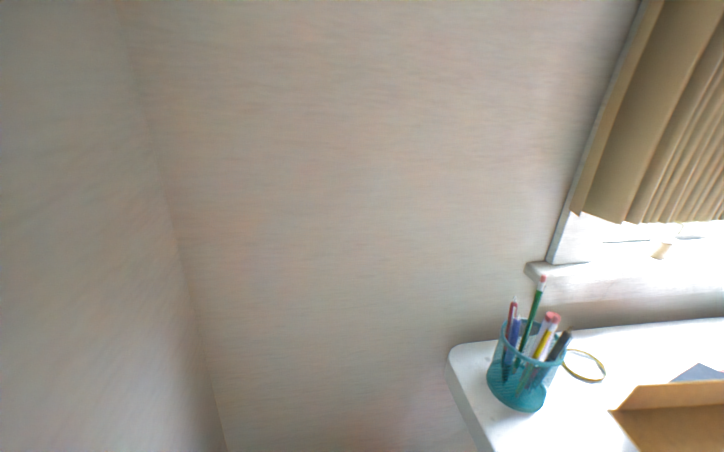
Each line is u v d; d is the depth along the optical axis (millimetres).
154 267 350
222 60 331
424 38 358
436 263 507
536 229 516
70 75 239
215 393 543
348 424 655
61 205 224
